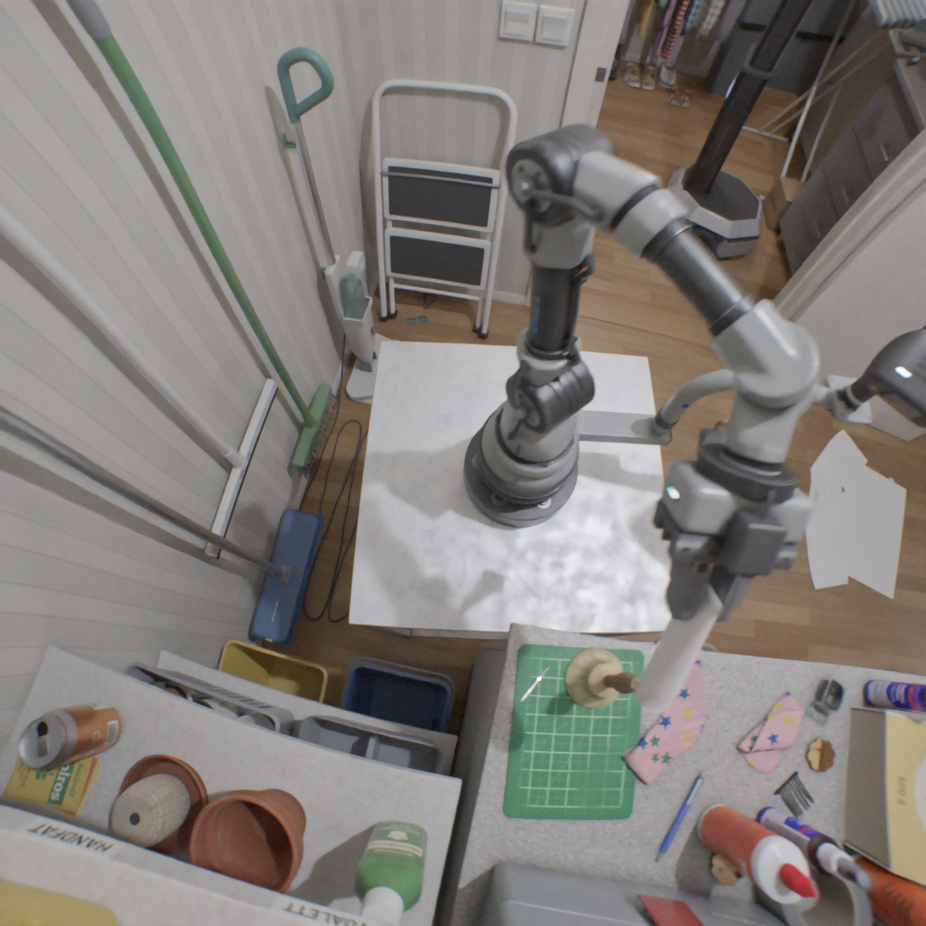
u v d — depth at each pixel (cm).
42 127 43.6
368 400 175.7
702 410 179.7
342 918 20.7
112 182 53.9
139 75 53.0
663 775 56.9
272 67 80.1
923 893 45.2
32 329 48.2
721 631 149.9
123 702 54.9
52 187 46.1
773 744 56.9
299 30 84.5
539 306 42.0
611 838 53.8
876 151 145.9
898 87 141.0
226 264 79.2
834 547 160.6
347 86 114.7
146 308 68.9
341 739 83.5
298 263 121.6
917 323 129.4
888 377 36.8
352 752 82.6
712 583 34.4
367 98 118.0
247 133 80.3
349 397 176.1
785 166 219.8
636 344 189.4
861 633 149.0
